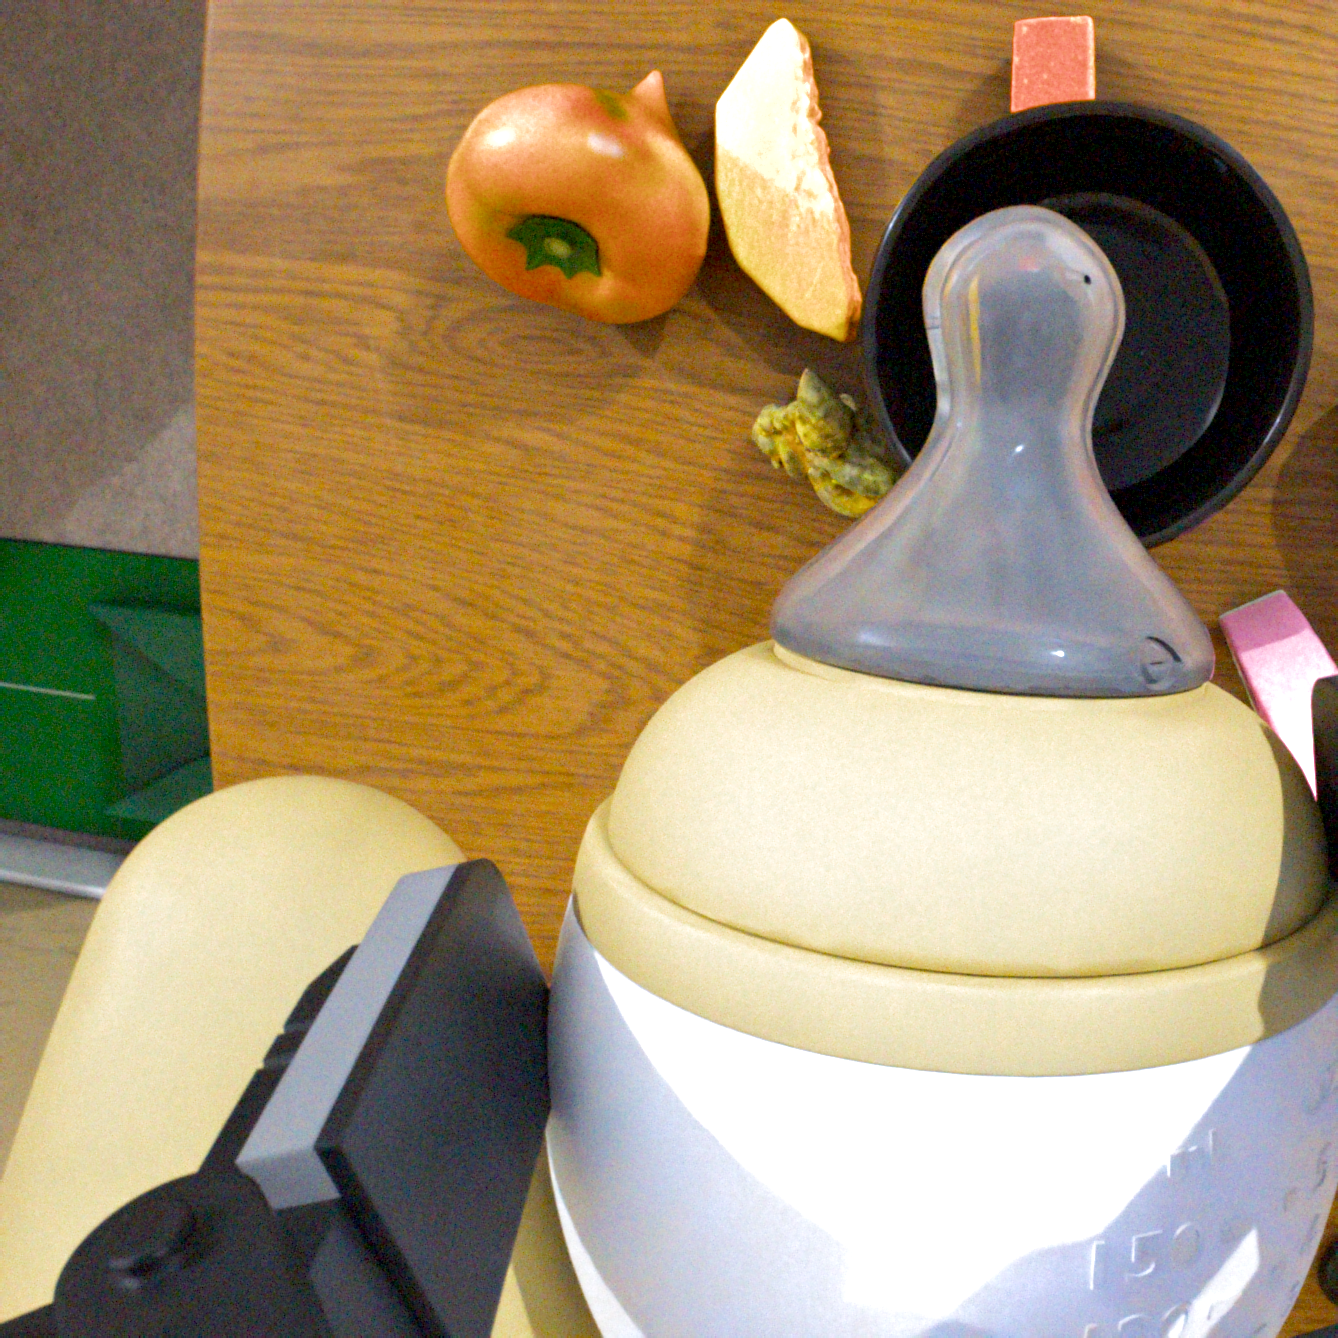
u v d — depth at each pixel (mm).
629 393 386
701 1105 84
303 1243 62
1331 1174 104
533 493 395
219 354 381
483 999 90
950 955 83
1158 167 334
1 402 1102
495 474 393
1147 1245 86
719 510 396
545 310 379
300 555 400
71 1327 51
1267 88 361
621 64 358
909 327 348
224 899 100
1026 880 84
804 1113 82
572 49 357
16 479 1124
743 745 91
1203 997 87
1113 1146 84
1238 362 367
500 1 352
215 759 420
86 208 1053
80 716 1188
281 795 110
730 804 88
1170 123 291
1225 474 317
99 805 1215
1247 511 396
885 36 357
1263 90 361
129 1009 97
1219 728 102
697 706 99
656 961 87
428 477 393
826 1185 81
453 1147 79
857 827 85
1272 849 96
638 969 88
